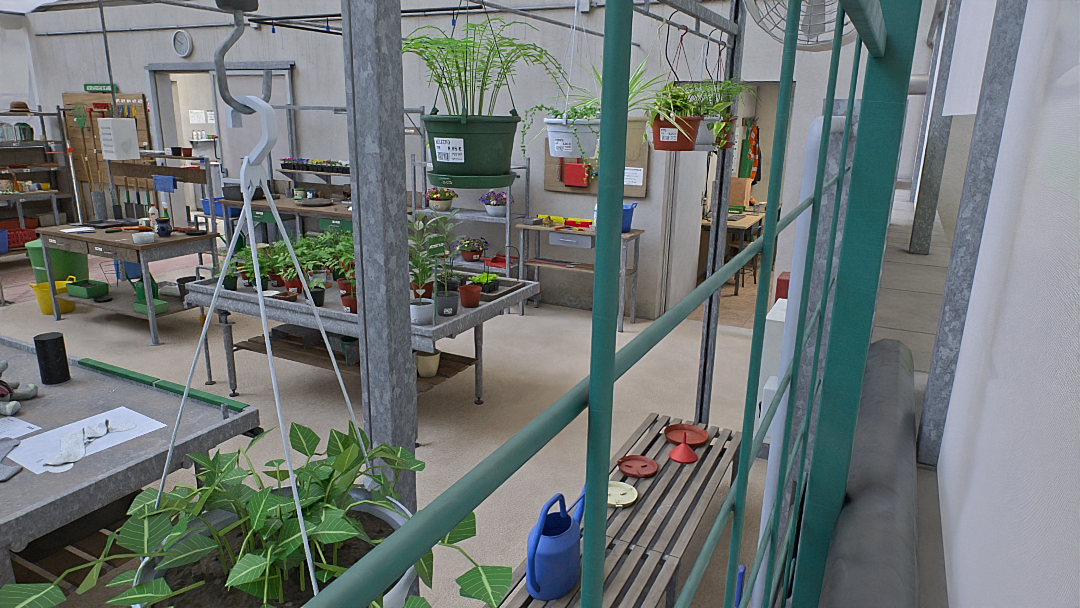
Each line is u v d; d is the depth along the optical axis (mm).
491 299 4168
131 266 7414
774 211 231
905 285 1889
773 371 3687
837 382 655
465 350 5466
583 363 5235
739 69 2976
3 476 2116
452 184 1207
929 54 4911
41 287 6258
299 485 547
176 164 9069
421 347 3570
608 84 93
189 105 11867
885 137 590
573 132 1531
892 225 2934
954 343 864
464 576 421
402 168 1049
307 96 7609
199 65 8155
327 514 436
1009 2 762
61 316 6121
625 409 4440
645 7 1955
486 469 84
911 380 1009
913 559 601
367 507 538
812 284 1208
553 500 2101
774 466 928
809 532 702
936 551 731
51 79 9646
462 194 6980
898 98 579
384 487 498
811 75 5286
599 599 115
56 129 9863
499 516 3245
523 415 4323
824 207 1170
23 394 2675
